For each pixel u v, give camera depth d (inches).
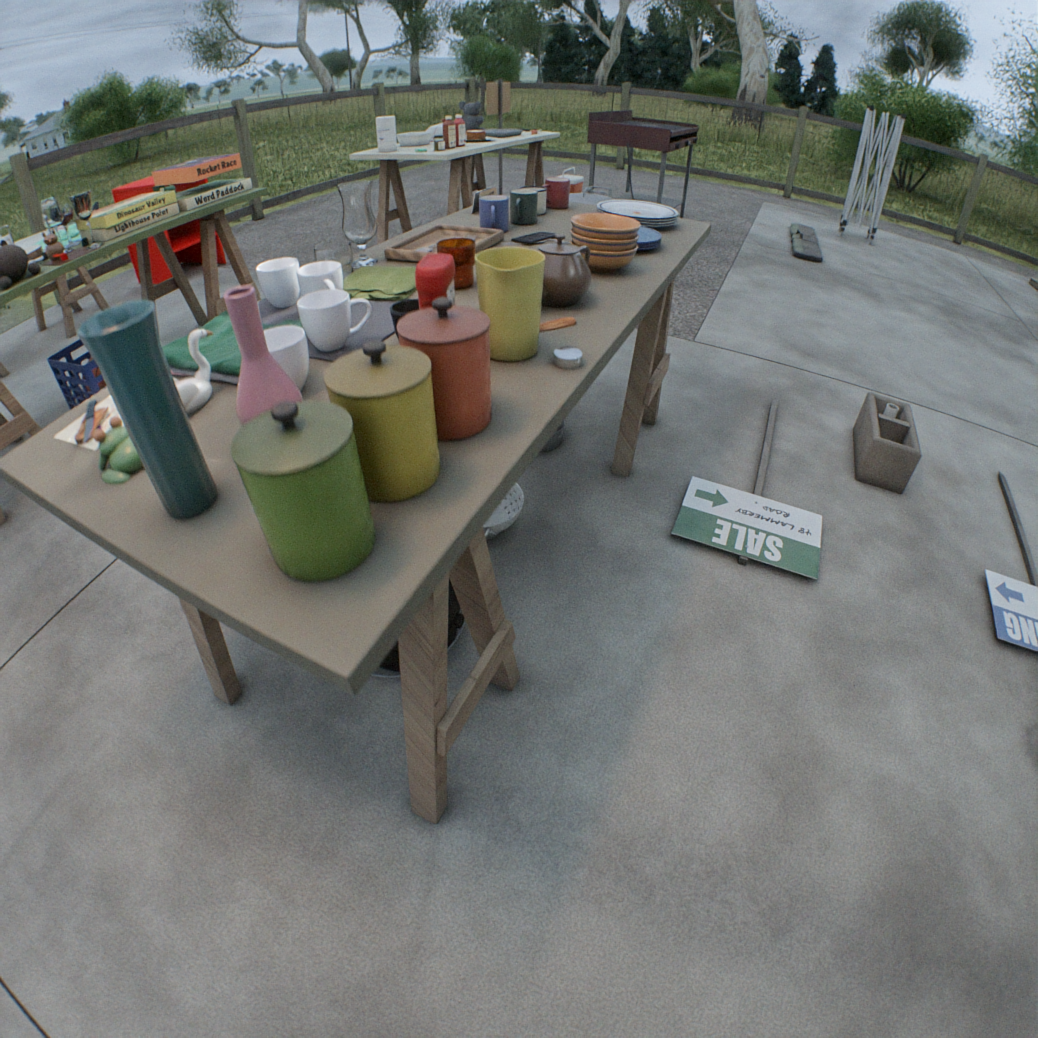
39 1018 25.01
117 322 18.74
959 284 163.11
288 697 48.83
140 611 55.02
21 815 36.74
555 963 33.47
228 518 23.29
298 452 17.47
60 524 64.79
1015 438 87.06
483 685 38.69
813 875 37.38
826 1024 28.85
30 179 108.64
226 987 30.19
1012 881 34.37
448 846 39.79
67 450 27.24
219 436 27.99
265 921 34.25
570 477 73.40
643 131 130.82
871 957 32.03
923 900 34.67
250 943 32.87
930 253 194.36
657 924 35.44
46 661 49.04
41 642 50.73
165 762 42.83
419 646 30.56
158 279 137.97
